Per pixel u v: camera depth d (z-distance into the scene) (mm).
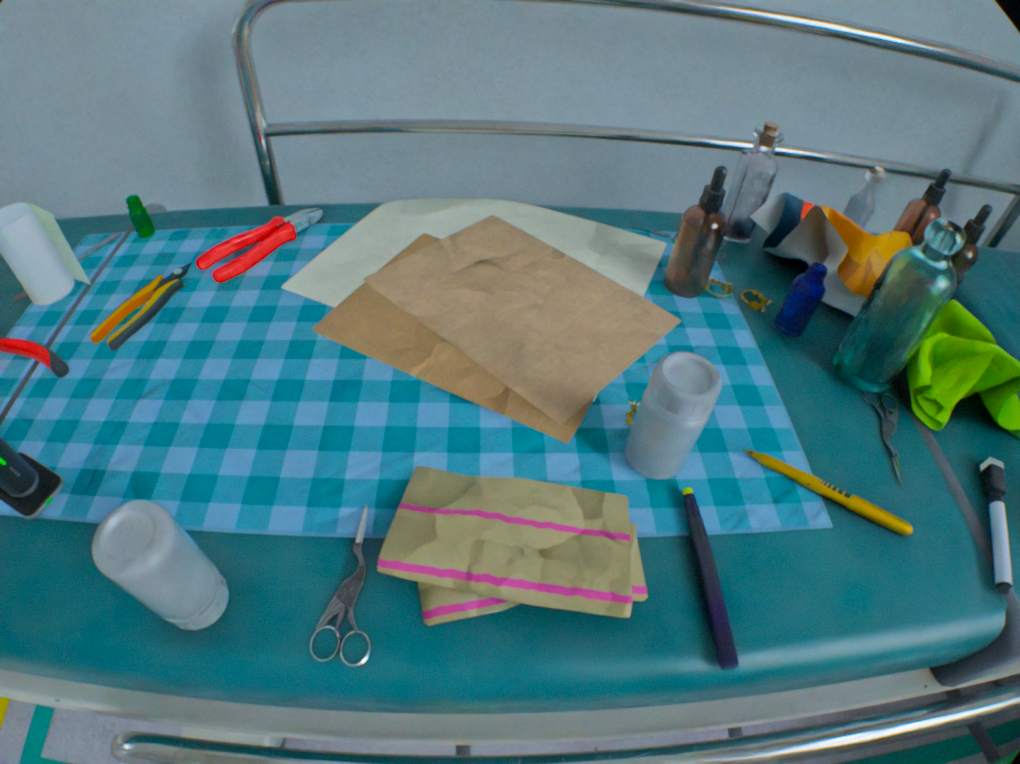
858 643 329
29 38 576
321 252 580
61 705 361
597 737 381
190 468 396
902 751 773
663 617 341
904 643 329
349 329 499
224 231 606
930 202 551
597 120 722
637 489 403
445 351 485
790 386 480
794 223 590
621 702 338
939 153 733
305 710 374
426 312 515
